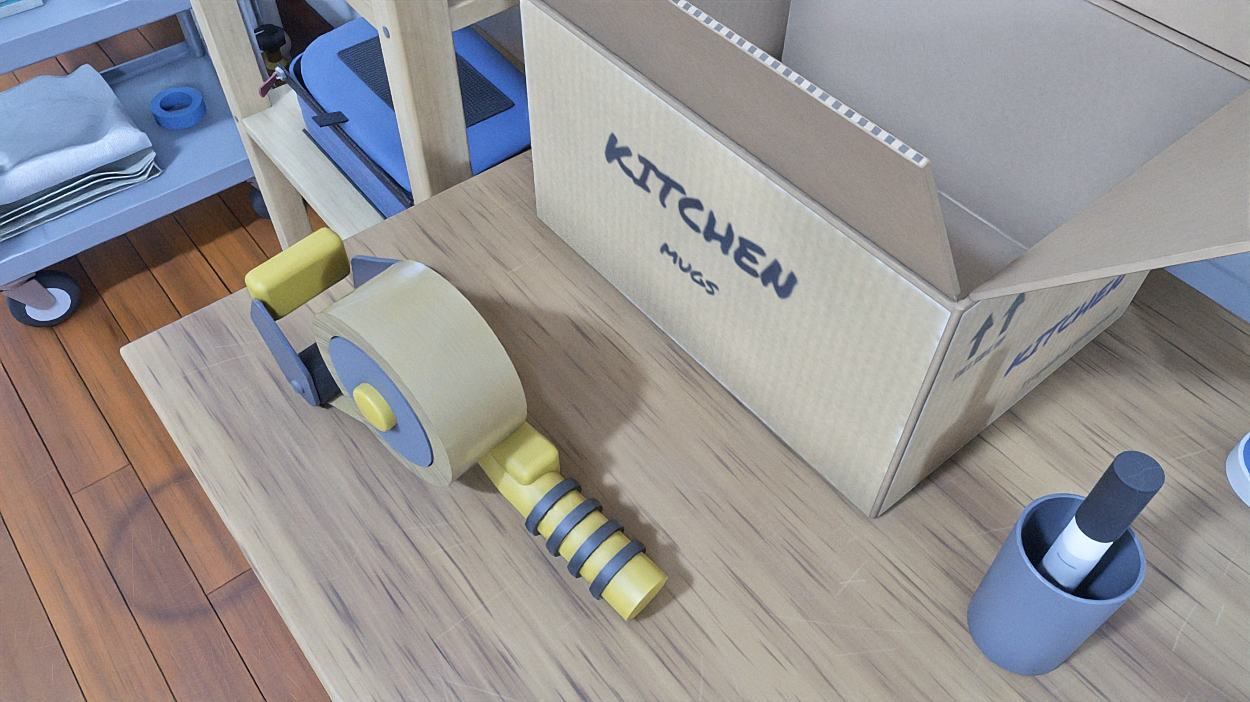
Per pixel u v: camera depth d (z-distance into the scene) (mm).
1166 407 573
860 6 653
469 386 451
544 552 513
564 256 646
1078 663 478
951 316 398
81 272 1644
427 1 632
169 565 1314
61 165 1469
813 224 437
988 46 591
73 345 1547
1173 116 524
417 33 642
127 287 1624
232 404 571
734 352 548
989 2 576
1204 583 505
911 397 443
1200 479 543
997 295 383
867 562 510
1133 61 526
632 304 620
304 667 1229
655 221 544
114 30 1316
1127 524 390
